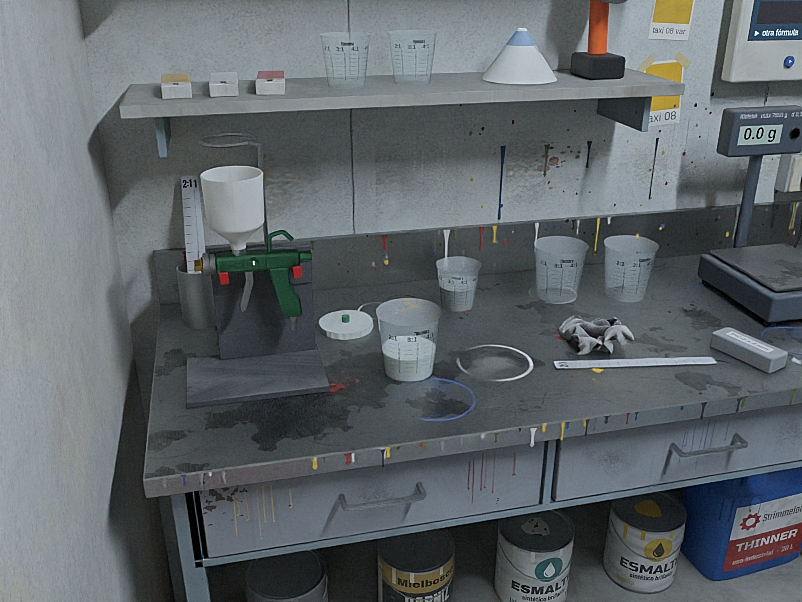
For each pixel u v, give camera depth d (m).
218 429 1.224
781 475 1.844
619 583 1.876
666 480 1.412
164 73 1.488
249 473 1.145
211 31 1.478
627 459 1.368
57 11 1.185
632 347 1.481
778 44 1.693
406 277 1.768
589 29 1.546
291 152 1.609
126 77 1.475
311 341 1.435
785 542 1.899
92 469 1.113
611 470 1.369
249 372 1.366
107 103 1.486
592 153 1.776
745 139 1.643
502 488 1.325
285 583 1.633
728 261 1.677
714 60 1.754
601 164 1.792
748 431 1.412
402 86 1.452
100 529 1.126
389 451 1.187
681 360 1.428
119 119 1.503
